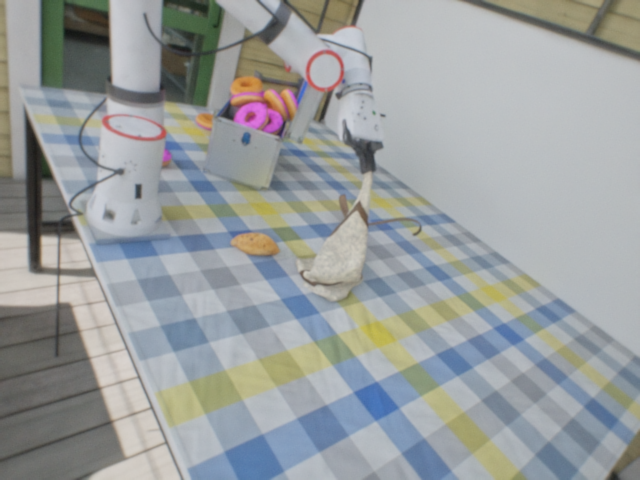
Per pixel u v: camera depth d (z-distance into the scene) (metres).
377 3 1.834
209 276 0.892
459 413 0.810
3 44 1.836
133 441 1.292
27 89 1.333
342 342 0.863
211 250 0.968
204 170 1.262
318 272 0.966
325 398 0.731
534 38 1.372
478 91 1.531
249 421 0.647
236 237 0.983
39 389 1.325
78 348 1.488
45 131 1.157
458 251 1.426
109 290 0.767
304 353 0.802
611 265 1.271
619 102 1.218
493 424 0.816
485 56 1.499
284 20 0.764
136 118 0.866
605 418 0.949
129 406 1.378
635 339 1.243
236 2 0.731
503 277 1.377
